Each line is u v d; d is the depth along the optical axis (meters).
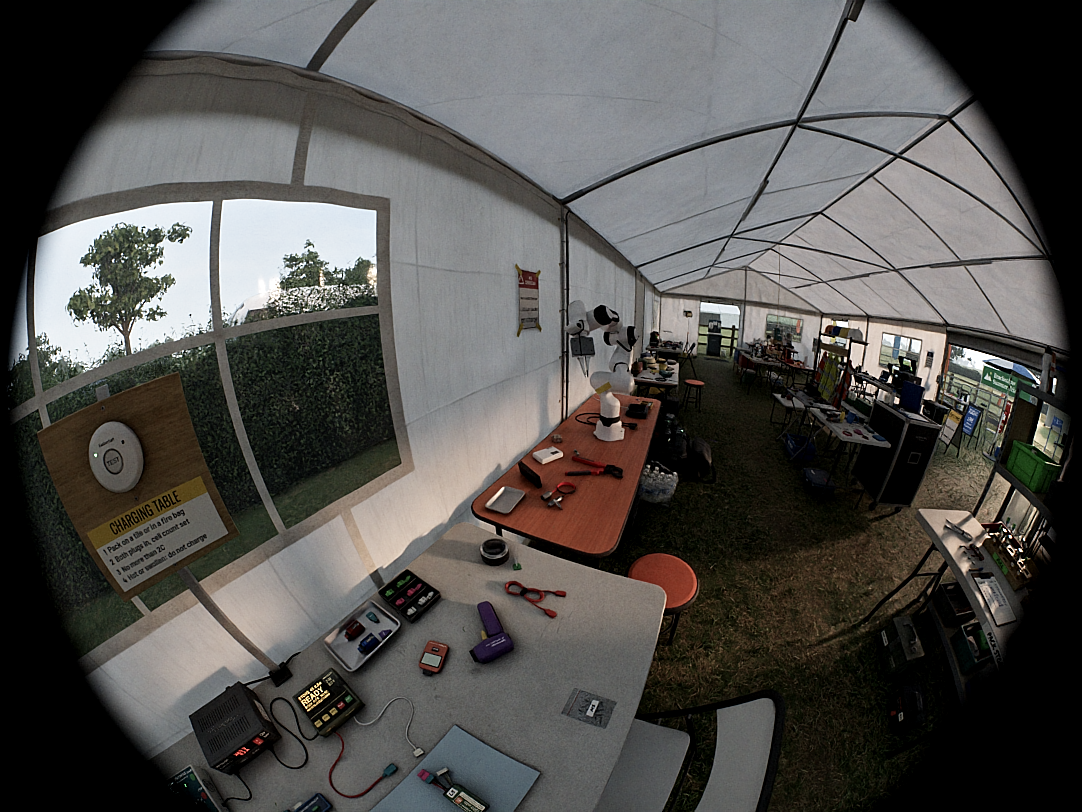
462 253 0.918
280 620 0.423
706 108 0.782
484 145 0.889
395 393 0.772
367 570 0.706
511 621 0.622
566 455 1.495
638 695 0.406
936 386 1.882
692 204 2.011
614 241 2.706
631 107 0.790
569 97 0.699
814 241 3.310
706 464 2.408
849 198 1.697
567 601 0.683
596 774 0.244
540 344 1.548
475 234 0.949
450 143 0.720
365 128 0.460
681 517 1.956
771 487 2.155
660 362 3.925
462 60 0.435
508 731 0.343
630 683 0.439
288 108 0.265
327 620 0.555
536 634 0.585
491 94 0.613
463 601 0.676
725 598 1.230
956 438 1.546
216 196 0.232
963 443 1.708
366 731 0.281
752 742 0.225
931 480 1.417
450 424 1.009
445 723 0.345
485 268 1.042
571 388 2.083
